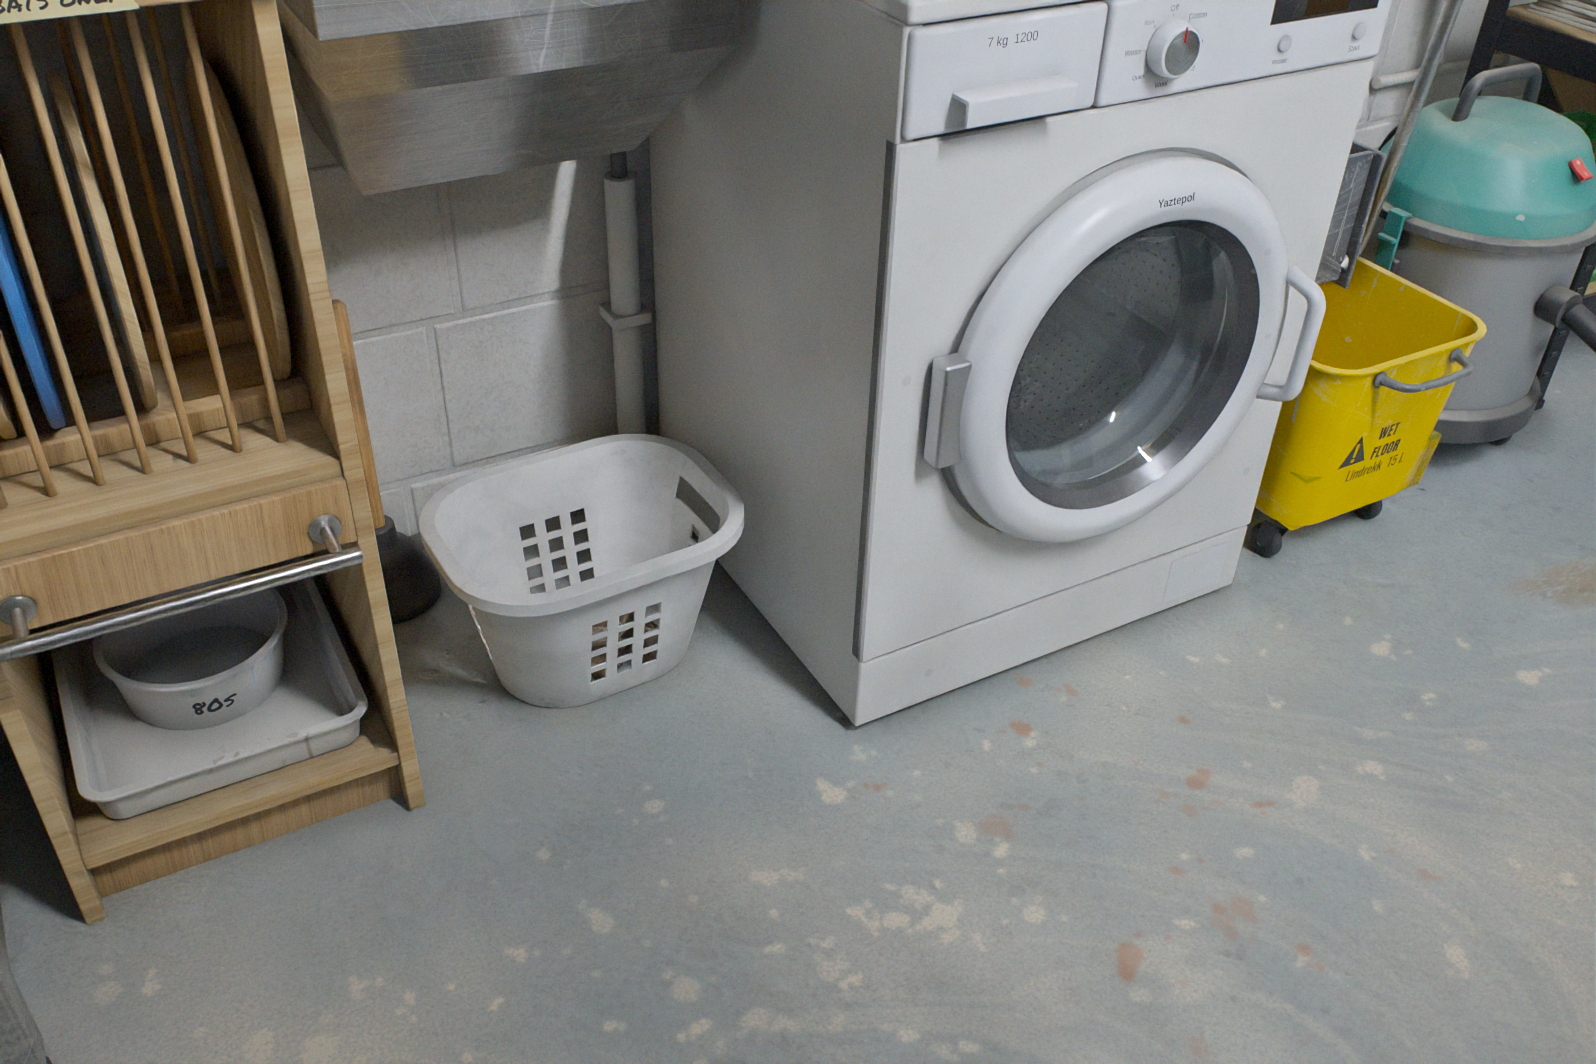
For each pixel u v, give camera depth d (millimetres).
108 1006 1339
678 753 1633
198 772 1407
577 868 1491
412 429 1829
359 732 1514
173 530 1226
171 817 1418
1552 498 2118
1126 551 1732
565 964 1392
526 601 1505
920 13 1170
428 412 1827
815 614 1667
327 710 1544
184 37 1450
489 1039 1322
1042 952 1420
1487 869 1525
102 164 1350
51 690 1563
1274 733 1688
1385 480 1928
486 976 1379
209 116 1117
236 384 1382
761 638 1803
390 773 1545
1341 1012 1373
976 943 1427
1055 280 1351
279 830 1511
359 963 1387
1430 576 1951
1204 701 1730
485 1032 1328
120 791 1378
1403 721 1711
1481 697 1750
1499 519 2069
